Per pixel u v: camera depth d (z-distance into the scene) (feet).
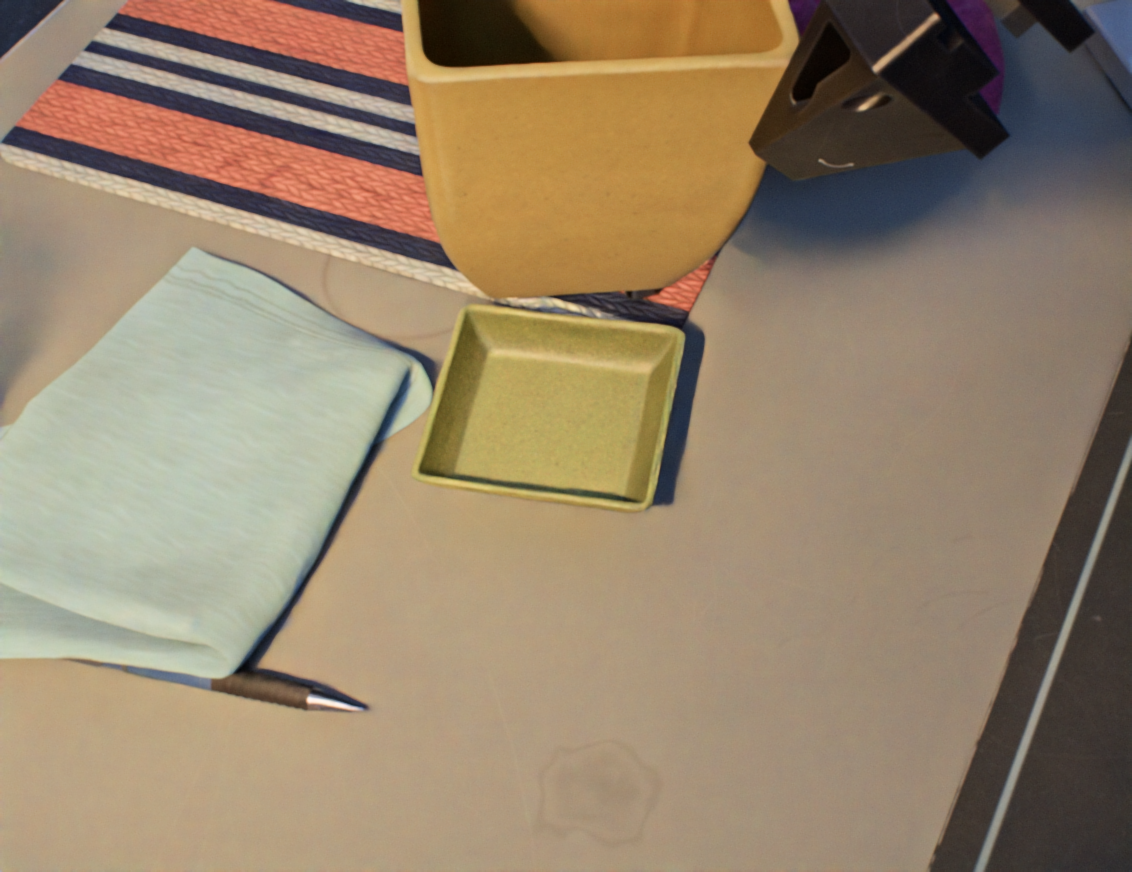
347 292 2.213
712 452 2.034
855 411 2.068
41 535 1.938
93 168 2.361
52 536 1.937
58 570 1.897
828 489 1.995
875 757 1.776
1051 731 1.779
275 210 2.299
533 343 2.105
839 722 1.803
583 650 1.866
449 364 2.045
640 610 1.897
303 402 2.019
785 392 2.090
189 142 2.390
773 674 1.841
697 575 1.924
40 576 1.889
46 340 2.173
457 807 1.752
